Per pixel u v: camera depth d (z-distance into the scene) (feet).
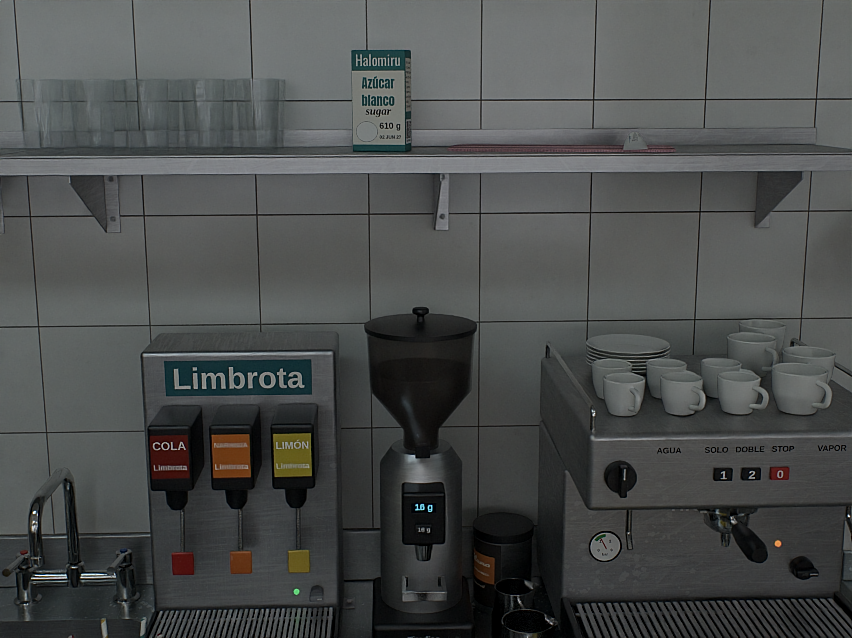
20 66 6.120
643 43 6.227
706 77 6.279
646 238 6.455
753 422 5.069
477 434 6.658
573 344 6.568
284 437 5.510
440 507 5.655
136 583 6.725
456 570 5.998
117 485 6.635
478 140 6.288
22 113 6.171
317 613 6.083
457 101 6.252
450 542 5.918
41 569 6.683
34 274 6.357
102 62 6.132
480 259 6.441
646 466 4.940
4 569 6.153
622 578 5.721
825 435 4.946
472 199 6.368
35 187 6.257
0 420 6.525
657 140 6.328
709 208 6.433
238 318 6.456
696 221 6.446
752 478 4.948
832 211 6.465
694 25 6.218
